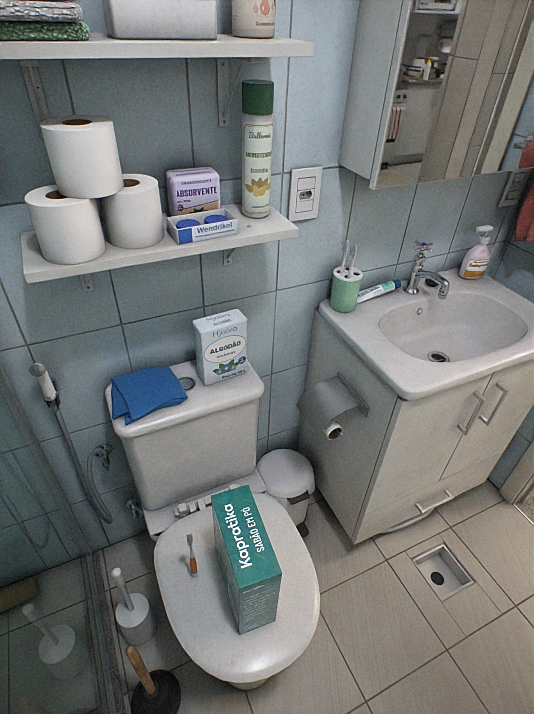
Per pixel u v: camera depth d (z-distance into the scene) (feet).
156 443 3.367
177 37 2.005
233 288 3.558
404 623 4.472
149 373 3.496
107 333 3.304
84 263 2.350
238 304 3.681
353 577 4.817
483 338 4.274
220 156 2.867
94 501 4.412
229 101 2.577
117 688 3.960
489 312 4.239
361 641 4.332
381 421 3.534
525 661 4.248
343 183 3.407
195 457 3.695
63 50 1.779
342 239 3.745
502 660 4.248
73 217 2.194
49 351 3.185
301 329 4.201
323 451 4.742
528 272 4.596
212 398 3.401
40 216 2.165
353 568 4.888
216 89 2.617
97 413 3.734
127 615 4.018
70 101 2.349
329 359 4.082
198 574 3.381
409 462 3.935
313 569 3.473
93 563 4.816
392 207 3.771
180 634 3.083
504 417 4.279
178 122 2.636
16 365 3.139
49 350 3.180
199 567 3.422
